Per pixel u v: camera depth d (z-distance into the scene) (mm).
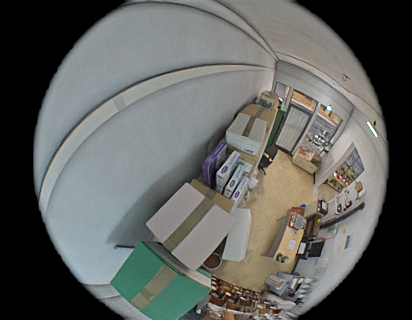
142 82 222
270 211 2800
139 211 457
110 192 283
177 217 382
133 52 150
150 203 518
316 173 3266
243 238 1761
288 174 3573
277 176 3548
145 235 566
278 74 2420
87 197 191
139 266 214
